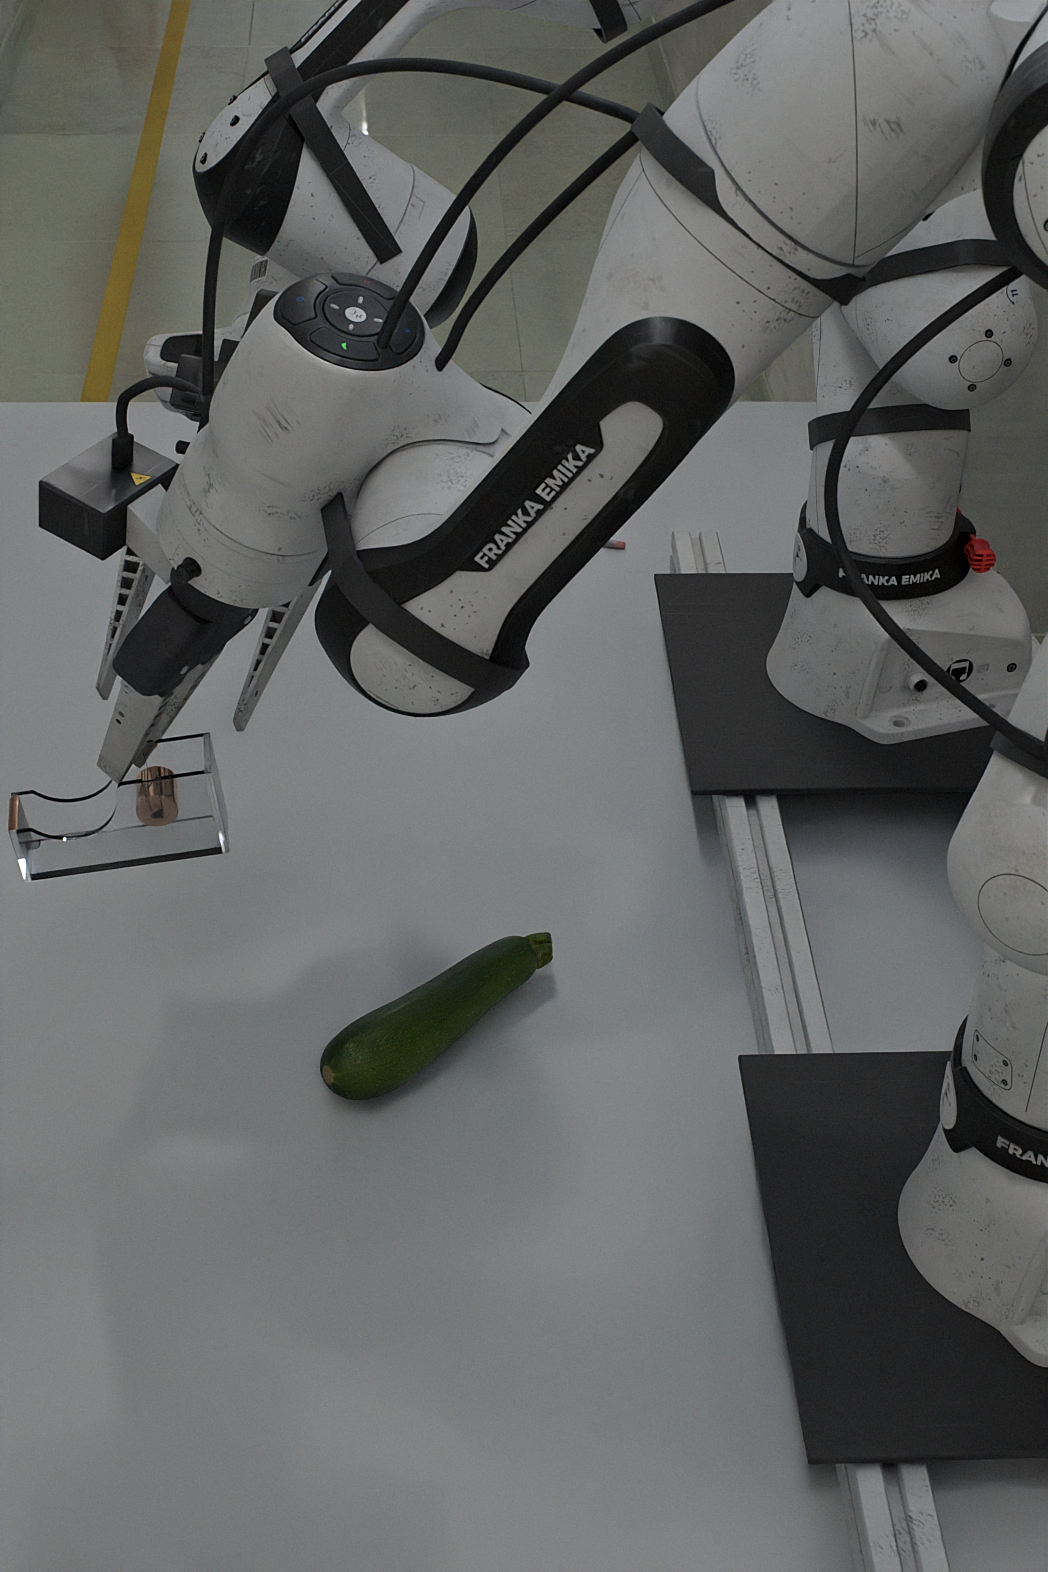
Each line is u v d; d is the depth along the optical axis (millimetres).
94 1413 1159
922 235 1351
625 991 1433
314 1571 1087
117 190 4628
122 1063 1368
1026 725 945
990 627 1584
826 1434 1106
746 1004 1426
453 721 1672
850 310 1429
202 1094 1348
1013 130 753
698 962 1458
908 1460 1099
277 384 987
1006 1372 1140
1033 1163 1101
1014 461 2975
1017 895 923
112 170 4716
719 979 1445
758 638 1692
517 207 4611
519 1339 1205
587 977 1443
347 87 1236
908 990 1441
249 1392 1172
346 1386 1177
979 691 1616
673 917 1494
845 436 908
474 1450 1146
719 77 858
